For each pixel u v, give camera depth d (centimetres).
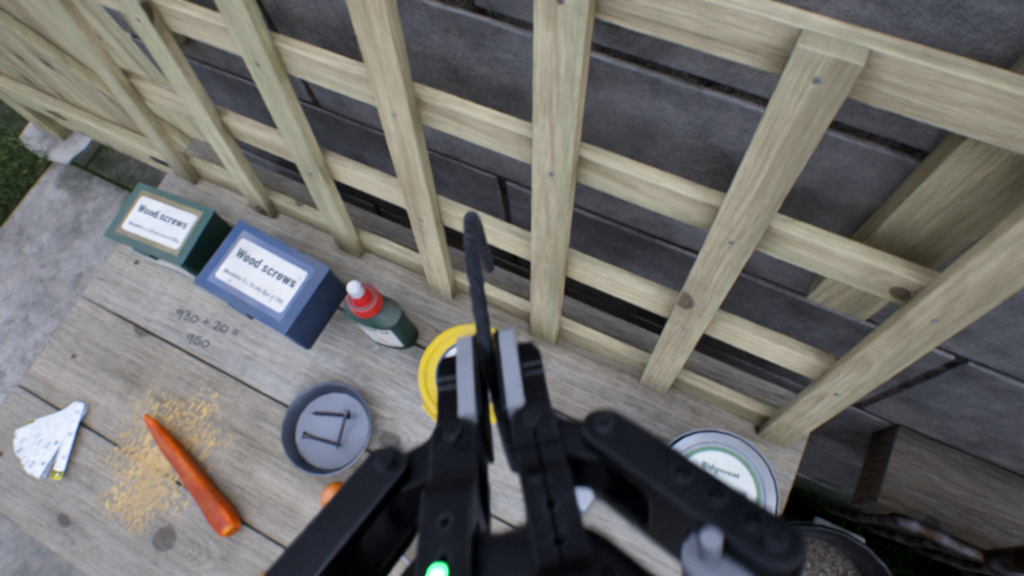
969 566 69.7
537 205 48.2
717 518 13.6
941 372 58.4
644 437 15.7
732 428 65.4
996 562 60.3
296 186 80.9
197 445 70.1
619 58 41.6
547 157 42.8
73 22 59.6
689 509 13.9
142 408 72.2
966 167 32.3
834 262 39.8
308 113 72.6
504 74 48.4
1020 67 27.8
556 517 13.7
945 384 59.4
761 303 62.2
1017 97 26.2
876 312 53.8
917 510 69.0
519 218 71.2
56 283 170.1
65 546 67.4
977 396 58.5
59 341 76.3
